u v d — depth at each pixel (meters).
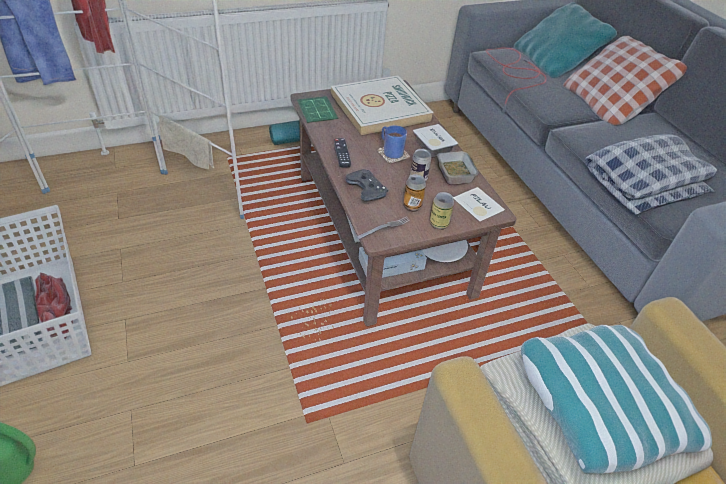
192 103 2.669
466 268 2.077
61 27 2.331
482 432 1.145
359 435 1.752
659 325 1.405
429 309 2.128
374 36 2.757
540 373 1.243
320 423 1.773
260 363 1.919
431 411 1.314
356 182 1.935
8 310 1.999
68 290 2.092
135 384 1.833
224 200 2.521
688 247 1.772
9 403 1.759
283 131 2.804
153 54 2.442
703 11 2.388
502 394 1.318
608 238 2.128
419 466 1.494
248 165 2.709
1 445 1.493
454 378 1.234
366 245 1.737
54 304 1.977
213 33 2.469
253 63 2.631
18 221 2.021
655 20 2.402
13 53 2.075
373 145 2.132
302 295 2.141
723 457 1.293
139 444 1.689
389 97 2.312
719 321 2.179
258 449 1.700
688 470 1.224
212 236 2.350
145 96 2.349
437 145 2.071
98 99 2.500
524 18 2.823
